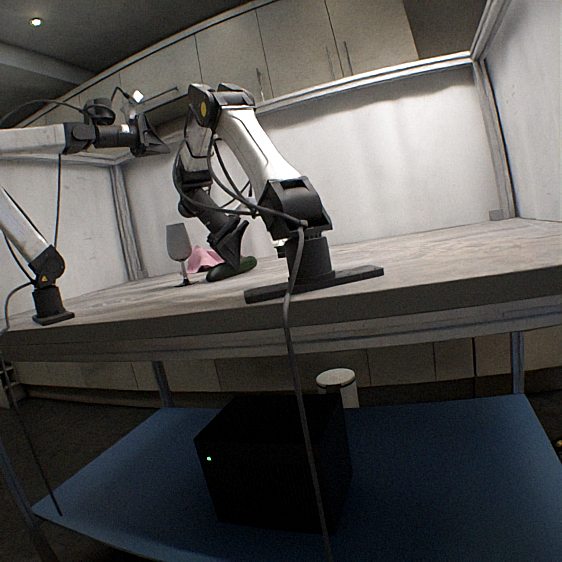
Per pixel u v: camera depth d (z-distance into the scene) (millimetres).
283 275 753
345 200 1318
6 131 673
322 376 1627
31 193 1204
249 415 925
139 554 774
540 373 1484
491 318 408
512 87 889
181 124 2440
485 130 1118
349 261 775
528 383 1510
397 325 440
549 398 1422
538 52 646
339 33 1727
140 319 558
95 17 1923
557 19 519
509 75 883
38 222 1223
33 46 1988
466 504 751
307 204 527
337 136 1289
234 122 599
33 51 2043
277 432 815
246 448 796
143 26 2181
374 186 1283
